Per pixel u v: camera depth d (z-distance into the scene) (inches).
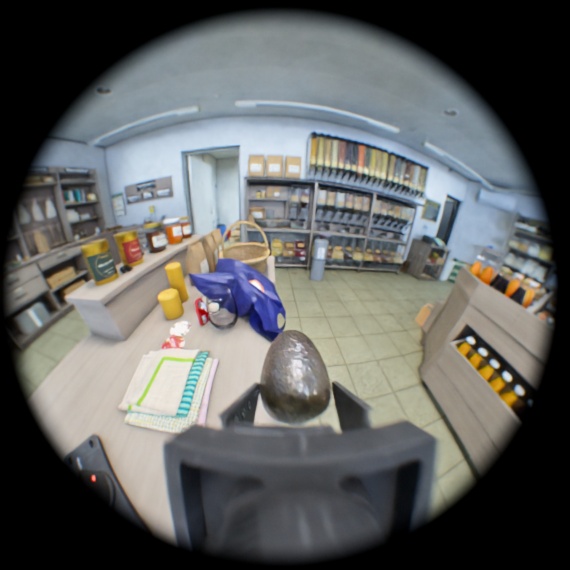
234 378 10.79
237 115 65.83
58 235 45.10
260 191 87.30
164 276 19.47
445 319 35.44
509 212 58.51
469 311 24.57
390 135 67.69
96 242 10.28
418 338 51.15
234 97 48.89
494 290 18.44
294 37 18.54
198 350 11.99
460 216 96.06
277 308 16.66
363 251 101.27
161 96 37.00
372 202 85.26
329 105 53.18
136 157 69.36
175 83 32.11
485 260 86.55
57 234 44.44
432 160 75.87
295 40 19.60
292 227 97.39
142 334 13.28
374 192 81.42
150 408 6.96
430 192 88.83
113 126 43.68
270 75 35.73
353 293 82.07
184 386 8.76
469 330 27.13
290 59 27.44
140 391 7.84
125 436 5.47
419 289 90.35
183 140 69.88
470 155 48.67
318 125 70.85
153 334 13.55
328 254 99.46
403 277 107.50
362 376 39.47
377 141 74.00
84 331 41.86
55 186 35.20
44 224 35.66
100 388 7.42
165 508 3.06
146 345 12.20
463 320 26.00
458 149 50.09
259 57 26.55
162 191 83.16
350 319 62.73
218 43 19.03
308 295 78.60
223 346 13.46
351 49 19.87
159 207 89.53
